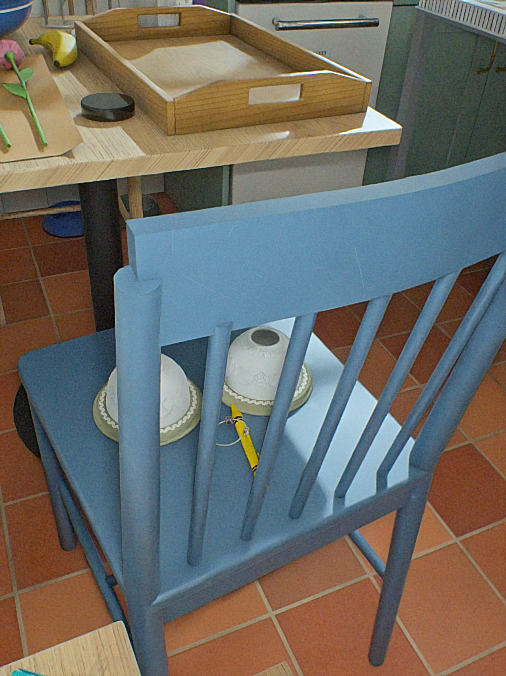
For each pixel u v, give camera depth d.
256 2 1.499
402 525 0.825
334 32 1.627
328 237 0.376
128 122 0.826
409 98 1.643
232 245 0.351
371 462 0.766
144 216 2.113
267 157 0.809
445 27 1.765
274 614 1.080
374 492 0.730
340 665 1.017
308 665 1.014
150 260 0.335
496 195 0.436
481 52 1.864
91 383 0.850
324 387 0.869
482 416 1.496
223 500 0.710
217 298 0.369
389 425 0.818
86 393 0.834
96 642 0.531
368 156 1.923
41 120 0.807
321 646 1.040
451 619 1.089
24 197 2.157
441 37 1.788
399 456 0.776
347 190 0.380
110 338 0.928
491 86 1.955
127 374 0.378
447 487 1.320
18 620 1.045
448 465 1.368
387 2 1.638
